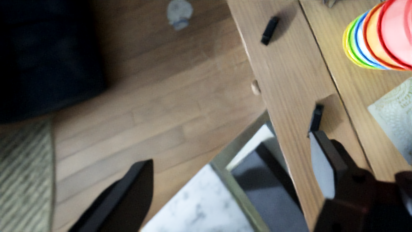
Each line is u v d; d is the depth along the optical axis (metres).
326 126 0.508
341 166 0.111
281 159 1.007
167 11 1.388
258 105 1.266
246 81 1.290
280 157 1.009
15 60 1.222
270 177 0.908
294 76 0.529
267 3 0.559
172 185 1.274
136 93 1.363
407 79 0.499
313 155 0.141
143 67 1.377
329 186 0.115
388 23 0.226
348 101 0.509
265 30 0.542
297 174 0.504
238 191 0.597
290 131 0.516
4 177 1.384
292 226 0.879
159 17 1.404
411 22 0.183
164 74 1.355
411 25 0.183
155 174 1.300
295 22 0.544
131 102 1.360
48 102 1.188
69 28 1.303
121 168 1.320
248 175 0.919
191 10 1.373
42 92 1.198
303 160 0.506
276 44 0.543
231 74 1.306
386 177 0.483
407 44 0.192
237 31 1.332
